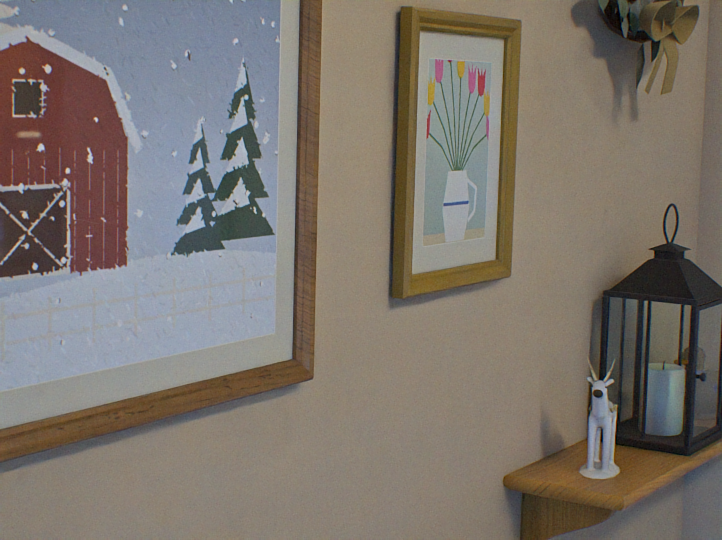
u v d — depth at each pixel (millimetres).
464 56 1540
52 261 1051
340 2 1354
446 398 1599
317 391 1380
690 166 2185
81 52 1056
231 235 1227
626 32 1814
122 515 1158
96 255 1089
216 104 1194
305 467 1374
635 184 2007
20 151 1014
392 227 1469
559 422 1861
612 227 1952
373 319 1454
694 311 1826
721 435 1954
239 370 1254
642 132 2012
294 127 1290
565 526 1752
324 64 1341
